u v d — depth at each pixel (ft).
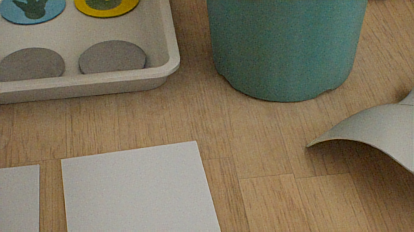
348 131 2.029
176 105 2.306
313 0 2.054
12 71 2.384
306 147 2.173
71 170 2.119
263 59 2.204
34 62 2.412
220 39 2.270
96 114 2.283
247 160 2.141
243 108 2.292
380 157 2.141
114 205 2.027
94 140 2.206
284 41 2.145
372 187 2.063
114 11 2.620
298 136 2.205
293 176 2.096
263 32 2.139
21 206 2.030
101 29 2.561
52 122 2.262
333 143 2.183
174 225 1.977
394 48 2.482
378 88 2.346
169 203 2.029
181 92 2.347
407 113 2.019
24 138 2.216
